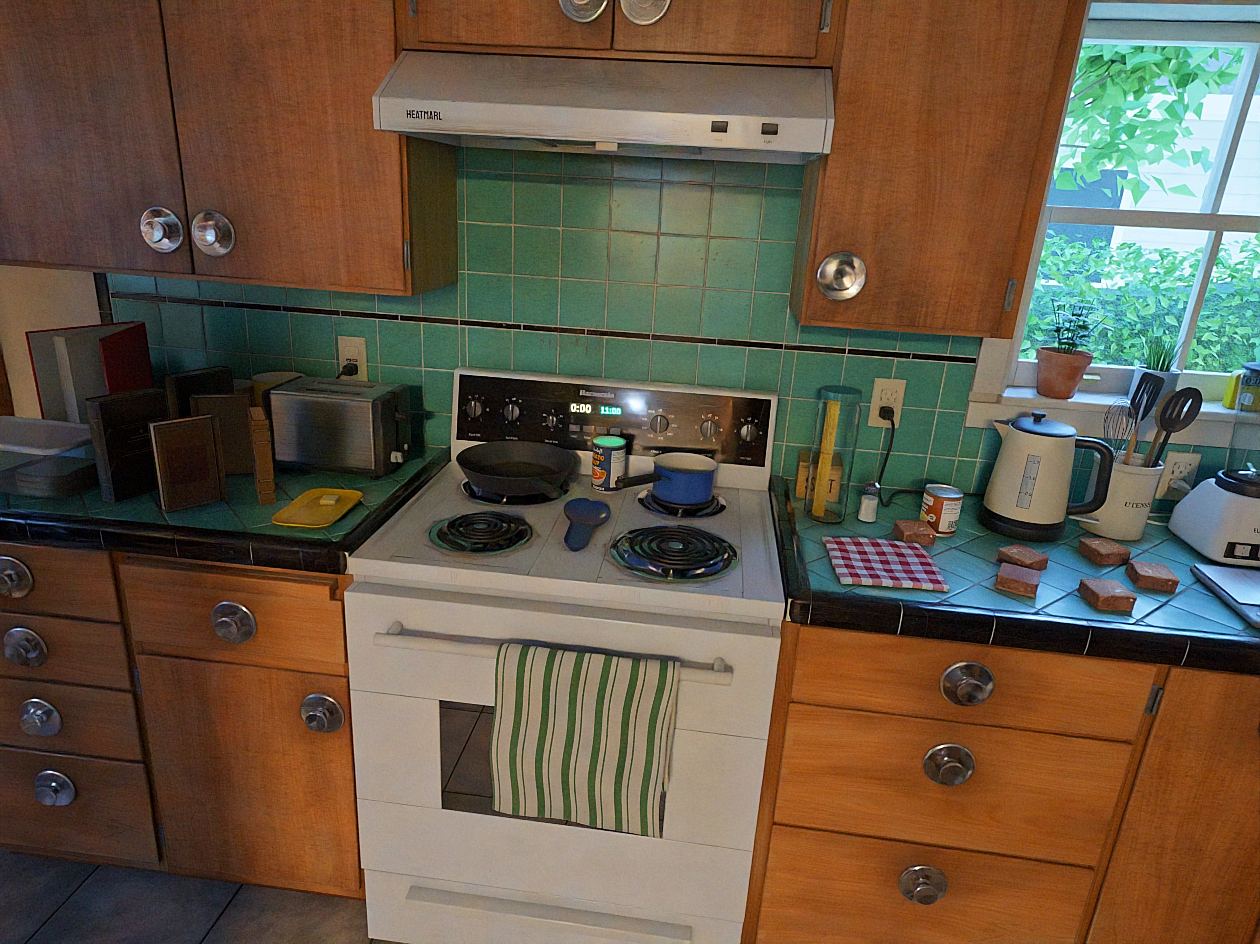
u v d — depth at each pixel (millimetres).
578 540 1493
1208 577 1455
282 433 1725
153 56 1480
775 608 1320
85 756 1652
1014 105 1340
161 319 1969
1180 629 1302
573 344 1865
